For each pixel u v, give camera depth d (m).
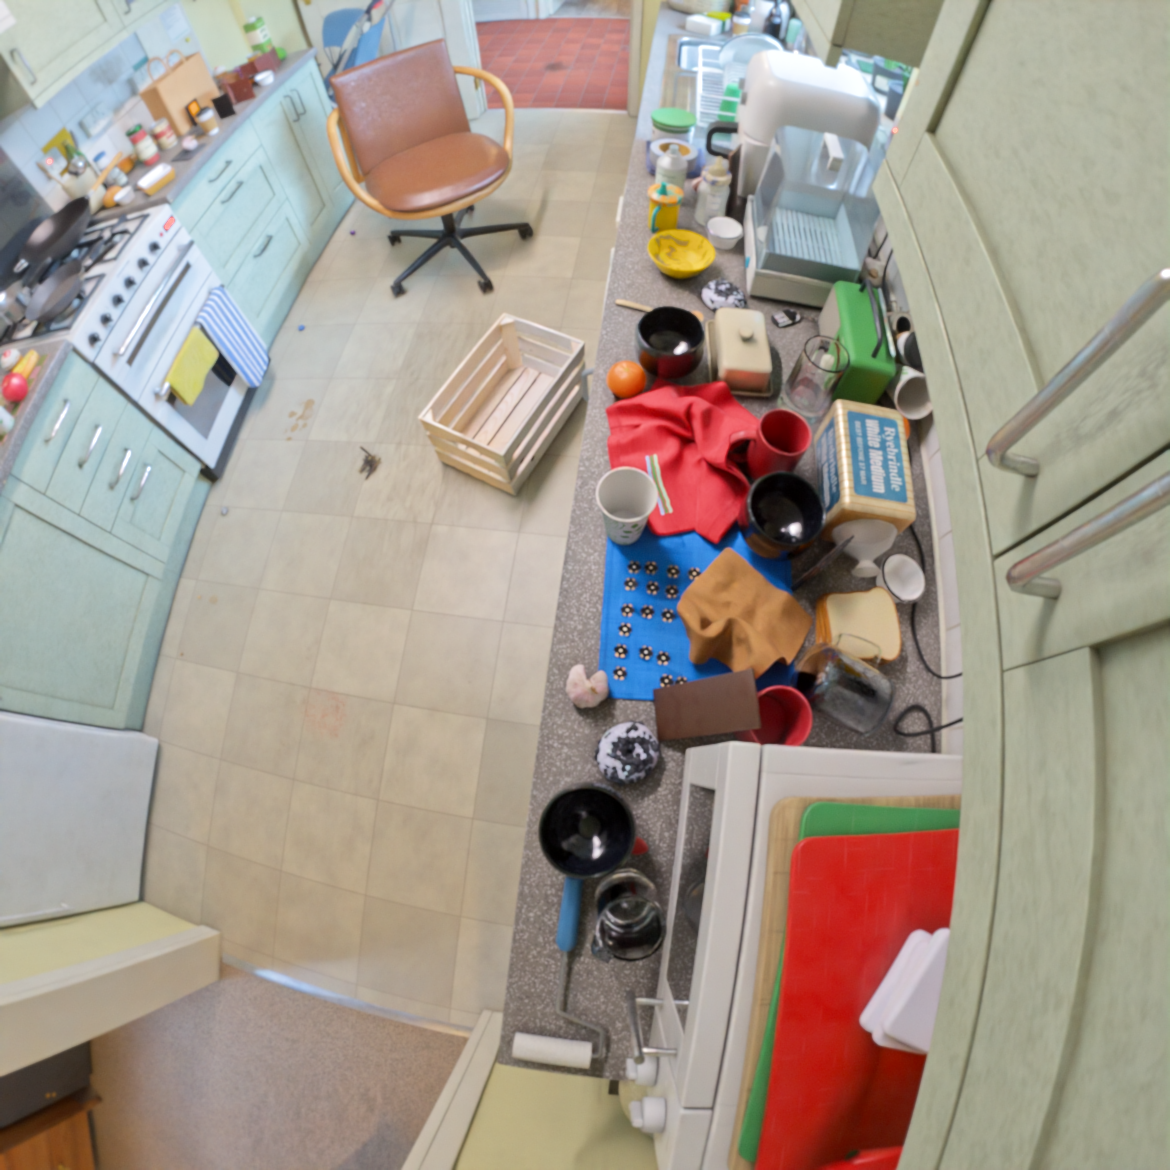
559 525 1.807
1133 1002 0.110
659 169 0.970
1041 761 0.194
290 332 2.110
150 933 1.208
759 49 1.109
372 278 2.195
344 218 2.362
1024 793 0.201
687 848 0.622
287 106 1.587
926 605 0.775
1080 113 0.149
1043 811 0.186
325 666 1.667
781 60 0.805
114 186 1.255
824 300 0.925
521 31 3.212
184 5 1.195
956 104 0.255
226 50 1.561
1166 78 0.093
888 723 0.723
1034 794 0.194
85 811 1.184
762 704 0.727
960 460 0.288
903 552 0.801
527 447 1.720
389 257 2.238
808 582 0.787
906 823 0.408
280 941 1.395
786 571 0.789
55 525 1.124
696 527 0.798
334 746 1.591
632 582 0.783
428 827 1.522
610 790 0.620
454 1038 1.321
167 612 1.711
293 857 1.481
